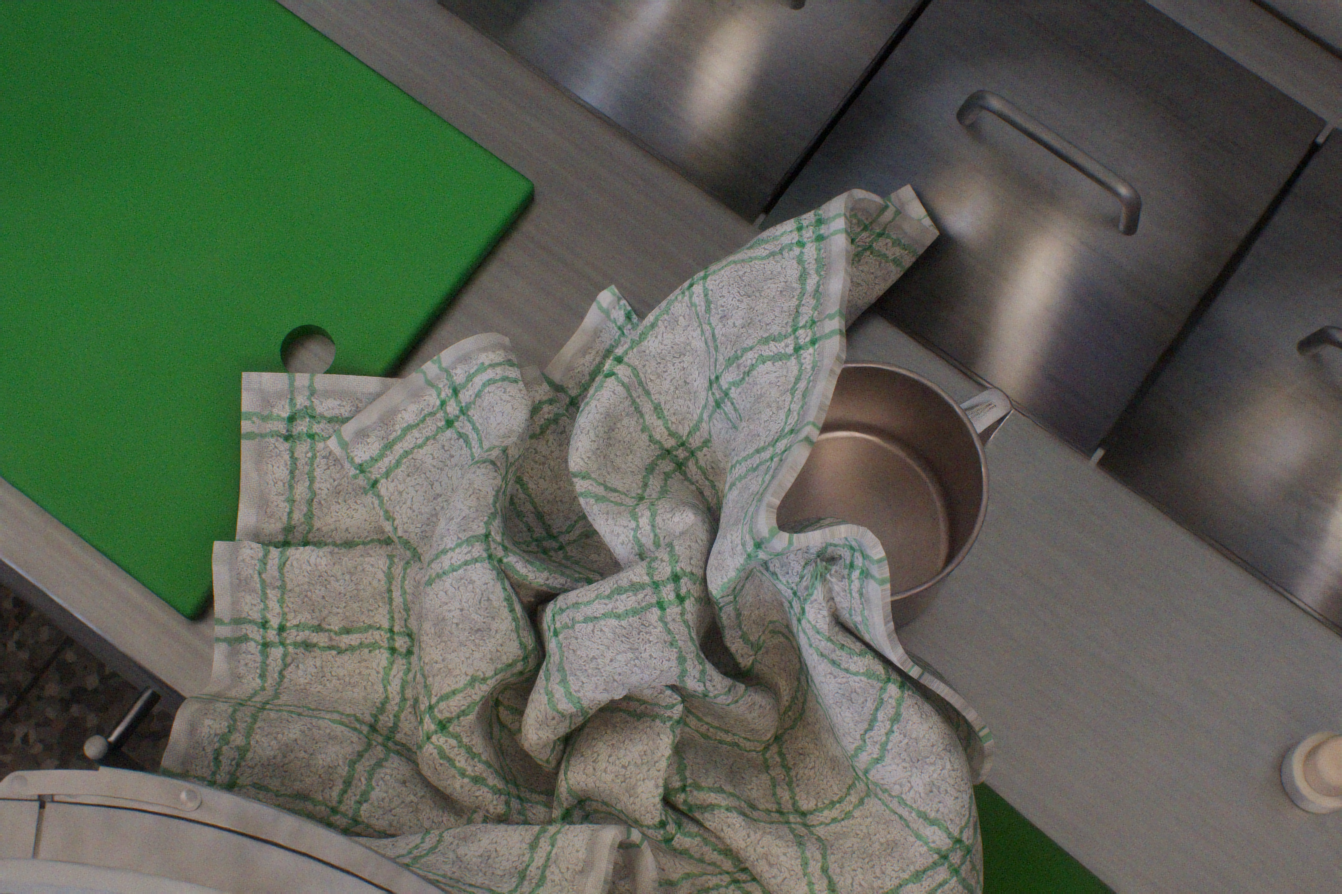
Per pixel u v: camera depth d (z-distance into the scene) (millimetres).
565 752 870
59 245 948
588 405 893
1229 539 927
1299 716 916
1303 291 955
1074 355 946
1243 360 947
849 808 874
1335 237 961
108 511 919
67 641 1787
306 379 924
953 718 887
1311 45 990
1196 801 907
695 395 907
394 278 946
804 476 938
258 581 902
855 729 846
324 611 905
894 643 823
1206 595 928
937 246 958
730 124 971
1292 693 918
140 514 919
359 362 936
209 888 763
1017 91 976
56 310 940
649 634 831
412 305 943
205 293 943
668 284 959
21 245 947
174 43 971
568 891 819
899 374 868
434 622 855
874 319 956
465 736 851
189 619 917
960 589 927
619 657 830
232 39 972
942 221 961
